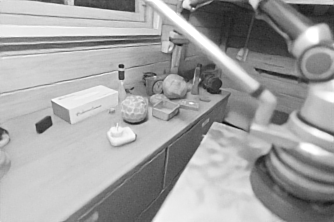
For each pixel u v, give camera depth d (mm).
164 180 691
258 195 396
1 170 405
